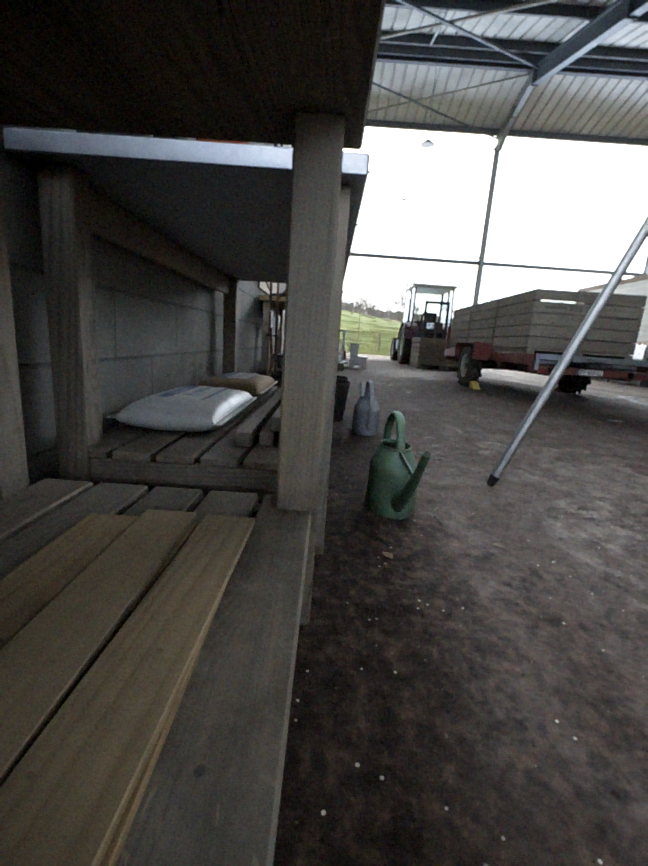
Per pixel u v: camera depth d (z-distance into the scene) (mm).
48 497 661
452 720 564
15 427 705
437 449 2083
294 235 588
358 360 8360
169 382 1668
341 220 812
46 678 304
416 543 1066
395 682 621
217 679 336
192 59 467
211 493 725
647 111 13020
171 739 284
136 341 1359
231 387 1737
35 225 870
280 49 441
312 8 384
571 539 1155
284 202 937
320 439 654
